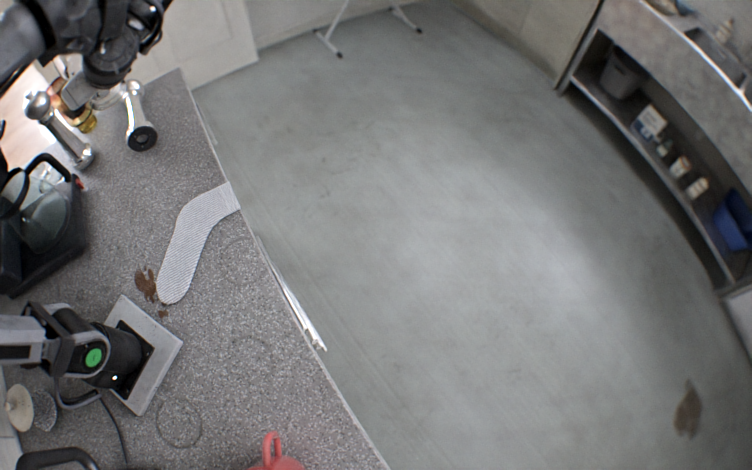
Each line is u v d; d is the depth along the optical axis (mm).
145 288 490
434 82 1963
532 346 1322
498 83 1987
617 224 1576
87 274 496
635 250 1511
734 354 1214
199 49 1731
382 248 1507
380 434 1181
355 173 1669
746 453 913
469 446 1154
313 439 409
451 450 1149
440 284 1441
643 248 1516
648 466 1028
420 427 1192
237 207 550
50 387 403
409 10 2335
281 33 2085
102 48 235
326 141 1751
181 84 690
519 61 2107
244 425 413
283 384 440
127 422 398
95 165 596
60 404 294
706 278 1432
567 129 1846
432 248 1510
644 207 1627
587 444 1120
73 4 168
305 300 1405
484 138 1783
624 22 1253
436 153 1729
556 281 1445
